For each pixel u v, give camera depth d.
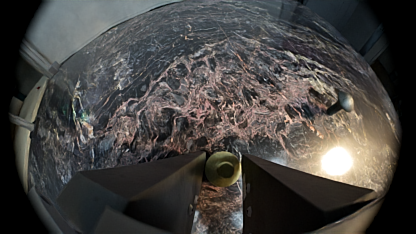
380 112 0.117
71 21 0.198
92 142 0.141
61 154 0.133
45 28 0.146
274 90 0.155
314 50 0.191
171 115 0.150
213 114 0.147
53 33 0.182
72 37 0.241
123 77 0.187
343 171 0.098
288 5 0.305
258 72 0.169
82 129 0.152
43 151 0.136
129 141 0.140
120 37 0.257
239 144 0.131
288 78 0.162
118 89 0.177
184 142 0.136
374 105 0.126
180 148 0.133
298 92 0.152
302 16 0.267
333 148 0.114
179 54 0.195
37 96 0.264
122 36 0.258
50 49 0.215
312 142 0.122
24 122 0.124
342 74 0.163
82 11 0.200
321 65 0.173
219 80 0.166
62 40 0.224
